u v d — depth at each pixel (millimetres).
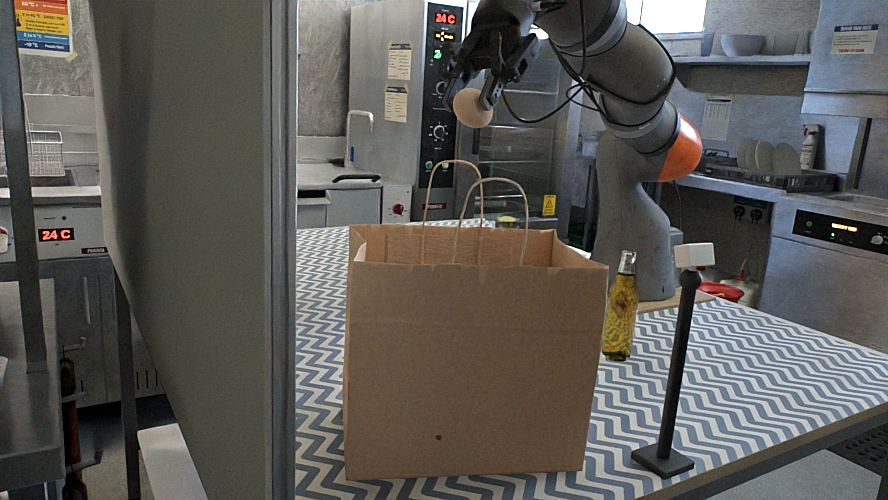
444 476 831
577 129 3144
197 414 779
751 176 3795
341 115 3375
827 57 3203
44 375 903
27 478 731
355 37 3183
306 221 2572
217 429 684
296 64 467
